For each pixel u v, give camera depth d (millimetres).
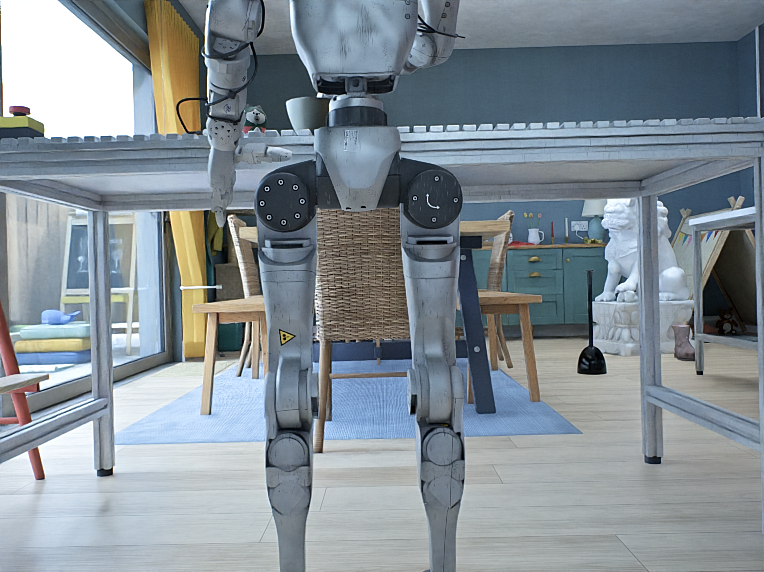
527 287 6029
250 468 2071
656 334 2002
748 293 5940
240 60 1056
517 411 2820
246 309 2860
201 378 4113
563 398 3123
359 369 4306
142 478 1992
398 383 3675
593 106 6450
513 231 6461
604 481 1848
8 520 1658
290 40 6116
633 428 2477
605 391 3283
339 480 1921
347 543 1457
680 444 2228
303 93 6475
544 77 6453
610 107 6448
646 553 1364
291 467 1092
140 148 1350
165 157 1359
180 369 4547
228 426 2671
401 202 1121
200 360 5107
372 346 2817
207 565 1361
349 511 1660
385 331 2282
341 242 2244
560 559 1346
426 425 1120
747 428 1438
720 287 6324
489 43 6327
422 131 1343
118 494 1844
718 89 6438
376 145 1072
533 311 6036
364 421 2700
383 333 2281
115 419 2898
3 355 1950
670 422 2561
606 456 2103
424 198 1096
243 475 1997
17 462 2215
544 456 2122
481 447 2256
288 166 1105
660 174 1857
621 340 4713
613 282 4986
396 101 6467
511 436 2401
